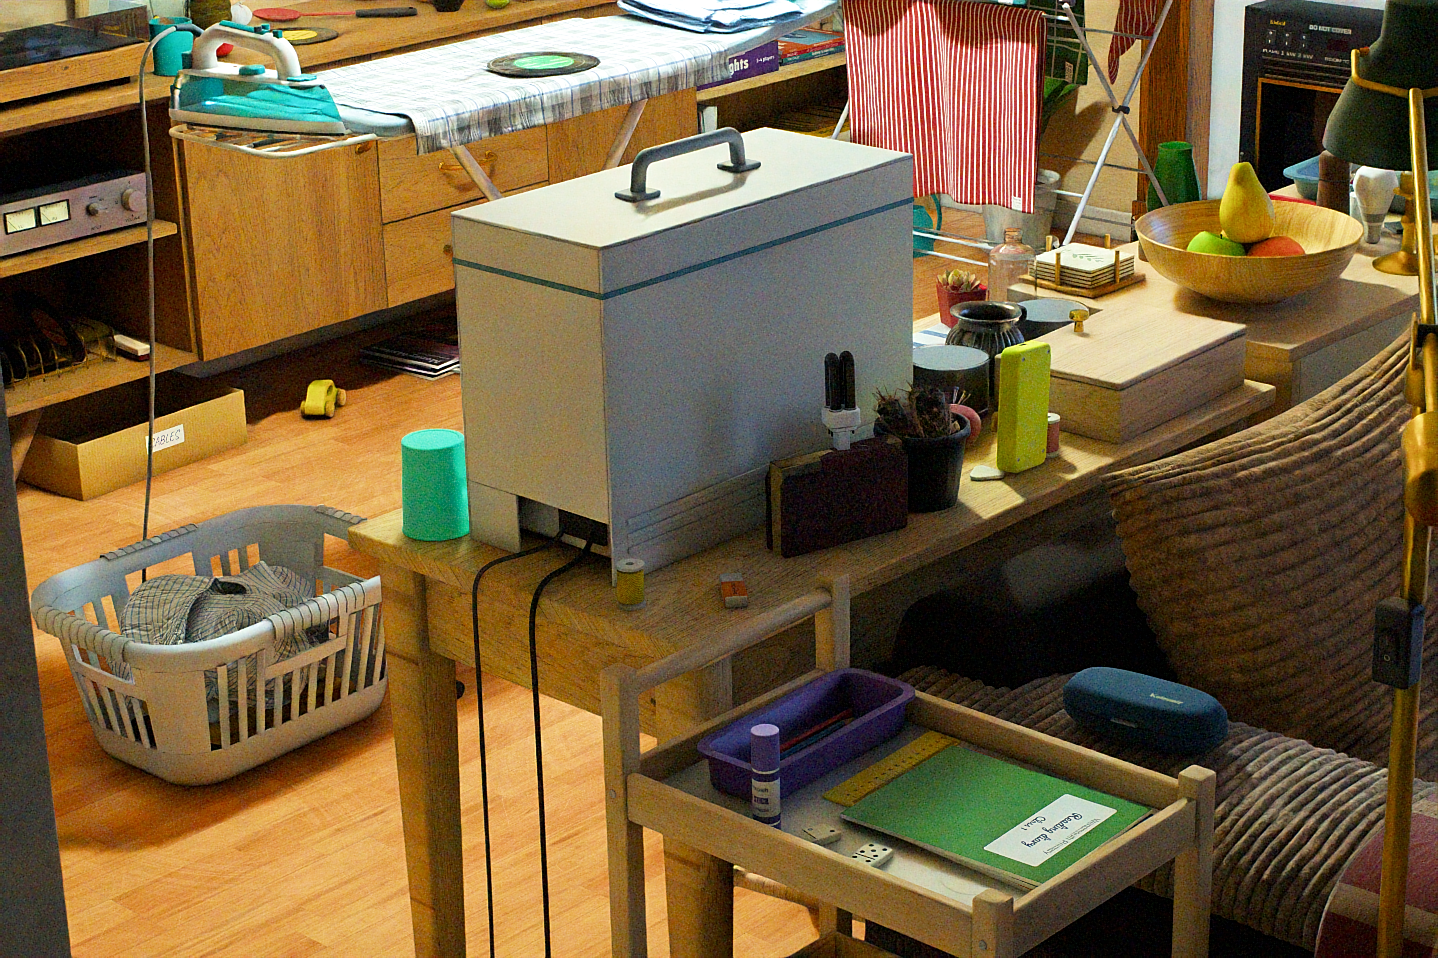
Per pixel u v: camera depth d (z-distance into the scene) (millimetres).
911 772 2365
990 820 2278
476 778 3977
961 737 2449
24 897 1228
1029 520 2981
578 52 4324
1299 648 2674
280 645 4013
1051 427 3008
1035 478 2959
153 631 4008
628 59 4245
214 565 4782
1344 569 2729
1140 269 3565
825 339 2854
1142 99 6337
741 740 2399
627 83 4204
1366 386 2945
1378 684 2694
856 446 2781
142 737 3938
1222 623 2673
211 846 3799
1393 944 2073
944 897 2125
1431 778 2697
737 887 3654
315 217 5334
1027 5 5010
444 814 2969
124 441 5142
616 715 2319
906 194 2902
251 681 4007
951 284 3457
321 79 4165
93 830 3852
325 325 5412
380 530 2860
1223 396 3202
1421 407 1928
